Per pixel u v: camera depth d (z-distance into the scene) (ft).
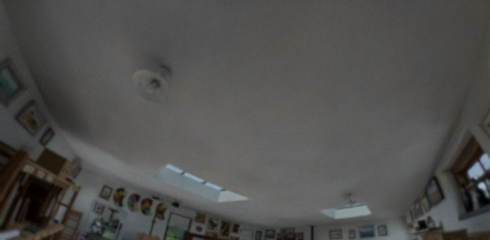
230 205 13.373
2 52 1.372
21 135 3.126
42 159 3.726
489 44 0.890
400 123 3.043
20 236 2.009
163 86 2.658
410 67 1.909
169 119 4.192
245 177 7.120
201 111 3.787
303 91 2.919
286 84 2.849
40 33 1.673
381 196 7.890
